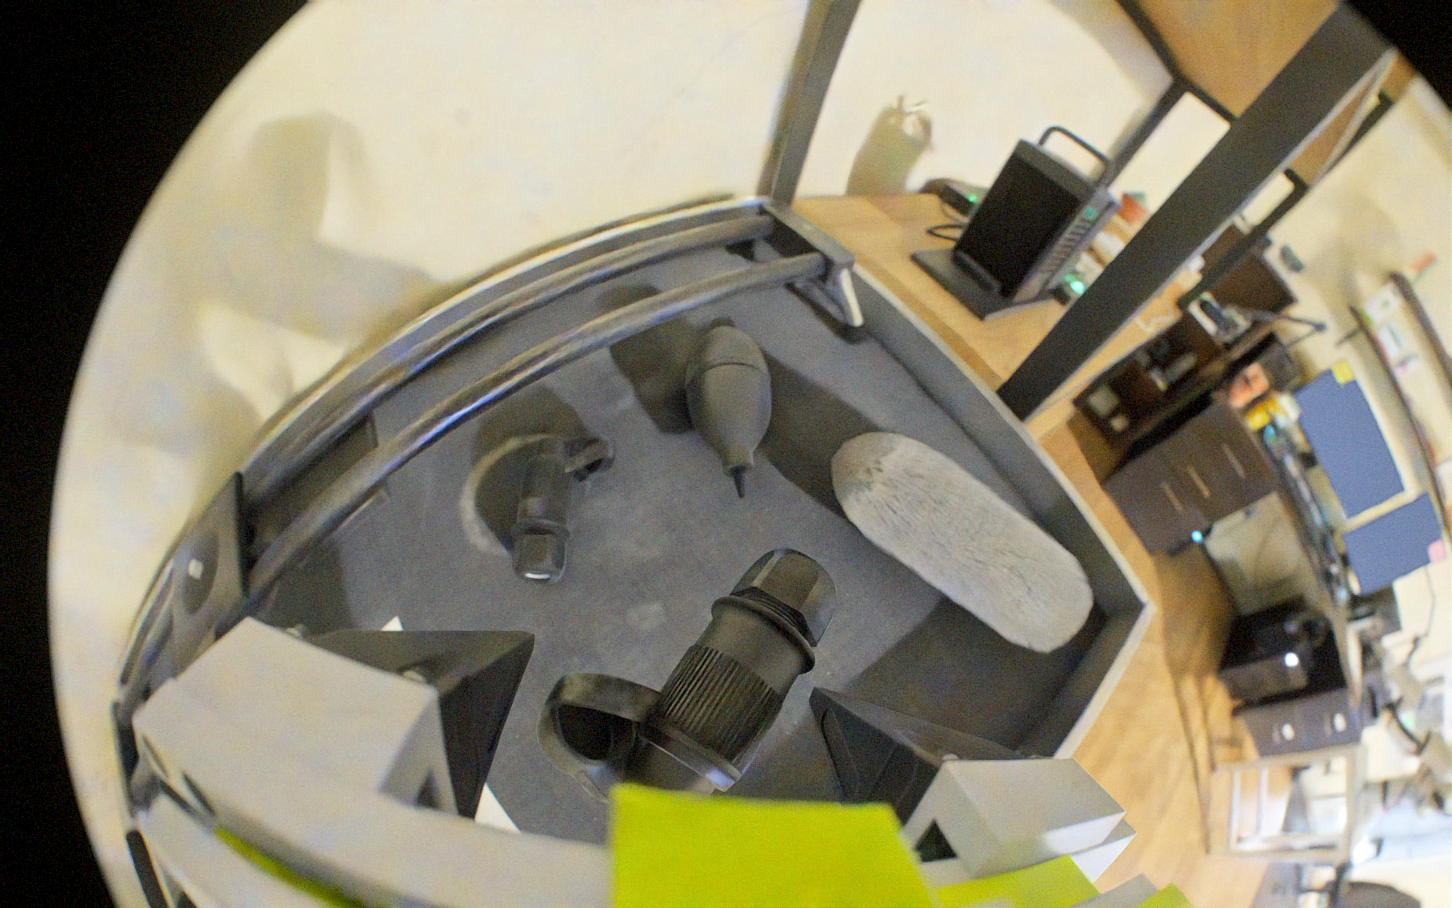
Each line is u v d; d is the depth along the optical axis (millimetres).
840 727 116
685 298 238
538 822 184
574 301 285
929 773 80
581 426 256
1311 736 1295
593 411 262
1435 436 557
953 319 373
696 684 106
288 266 87
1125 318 221
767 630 117
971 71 288
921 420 334
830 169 383
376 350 185
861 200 421
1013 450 320
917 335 321
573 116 174
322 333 154
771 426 294
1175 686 1540
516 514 229
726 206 314
